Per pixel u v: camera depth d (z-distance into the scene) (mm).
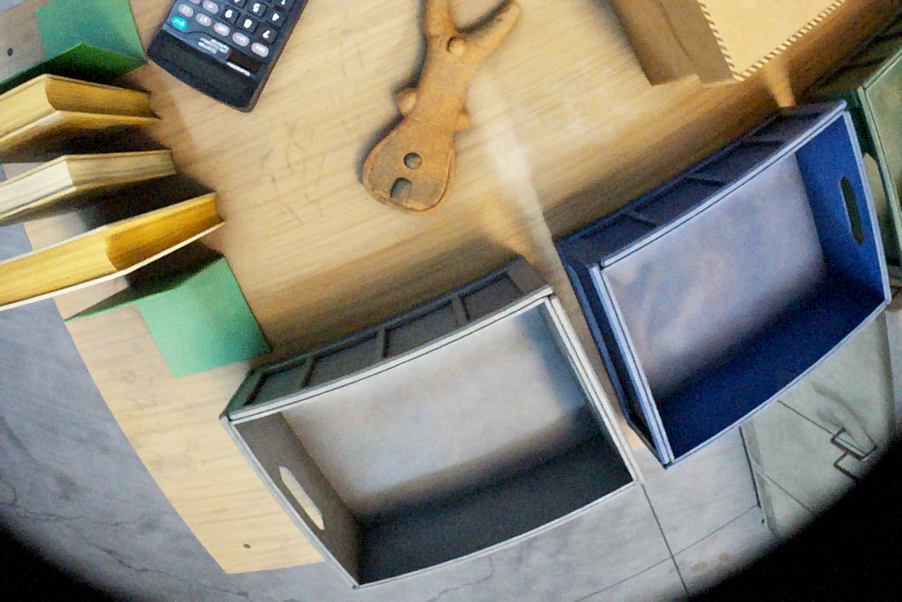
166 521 1129
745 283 504
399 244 533
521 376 491
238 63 548
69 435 1186
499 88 564
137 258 340
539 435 474
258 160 550
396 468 467
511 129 556
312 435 476
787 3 402
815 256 506
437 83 535
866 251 423
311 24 577
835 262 482
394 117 559
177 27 556
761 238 514
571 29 575
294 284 524
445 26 553
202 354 503
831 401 657
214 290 518
